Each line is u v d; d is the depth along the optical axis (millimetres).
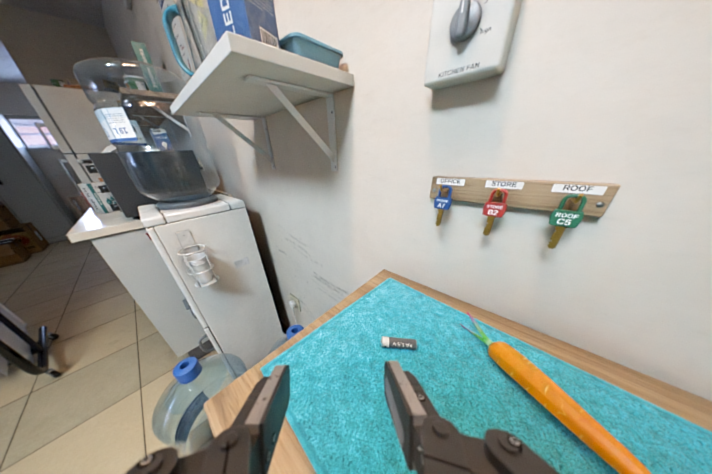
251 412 71
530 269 285
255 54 239
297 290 952
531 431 189
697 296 196
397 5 274
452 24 214
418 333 297
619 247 220
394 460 176
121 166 755
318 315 890
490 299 340
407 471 169
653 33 162
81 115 1558
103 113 536
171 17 435
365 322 321
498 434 61
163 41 939
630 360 248
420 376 240
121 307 1679
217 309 847
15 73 2577
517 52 217
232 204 766
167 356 1234
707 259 185
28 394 1056
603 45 180
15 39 1579
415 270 427
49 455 824
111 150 797
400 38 286
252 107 474
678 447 173
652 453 171
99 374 1144
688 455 168
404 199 381
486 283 335
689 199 180
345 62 358
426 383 233
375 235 468
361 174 429
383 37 301
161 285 959
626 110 185
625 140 191
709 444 173
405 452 74
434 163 320
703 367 210
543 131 226
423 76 285
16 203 2880
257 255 909
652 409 199
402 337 292
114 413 959
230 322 910
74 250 2896
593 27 180
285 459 182
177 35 802
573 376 232
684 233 188
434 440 60
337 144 443
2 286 2074
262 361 271
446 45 230
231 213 773
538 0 195
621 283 229
